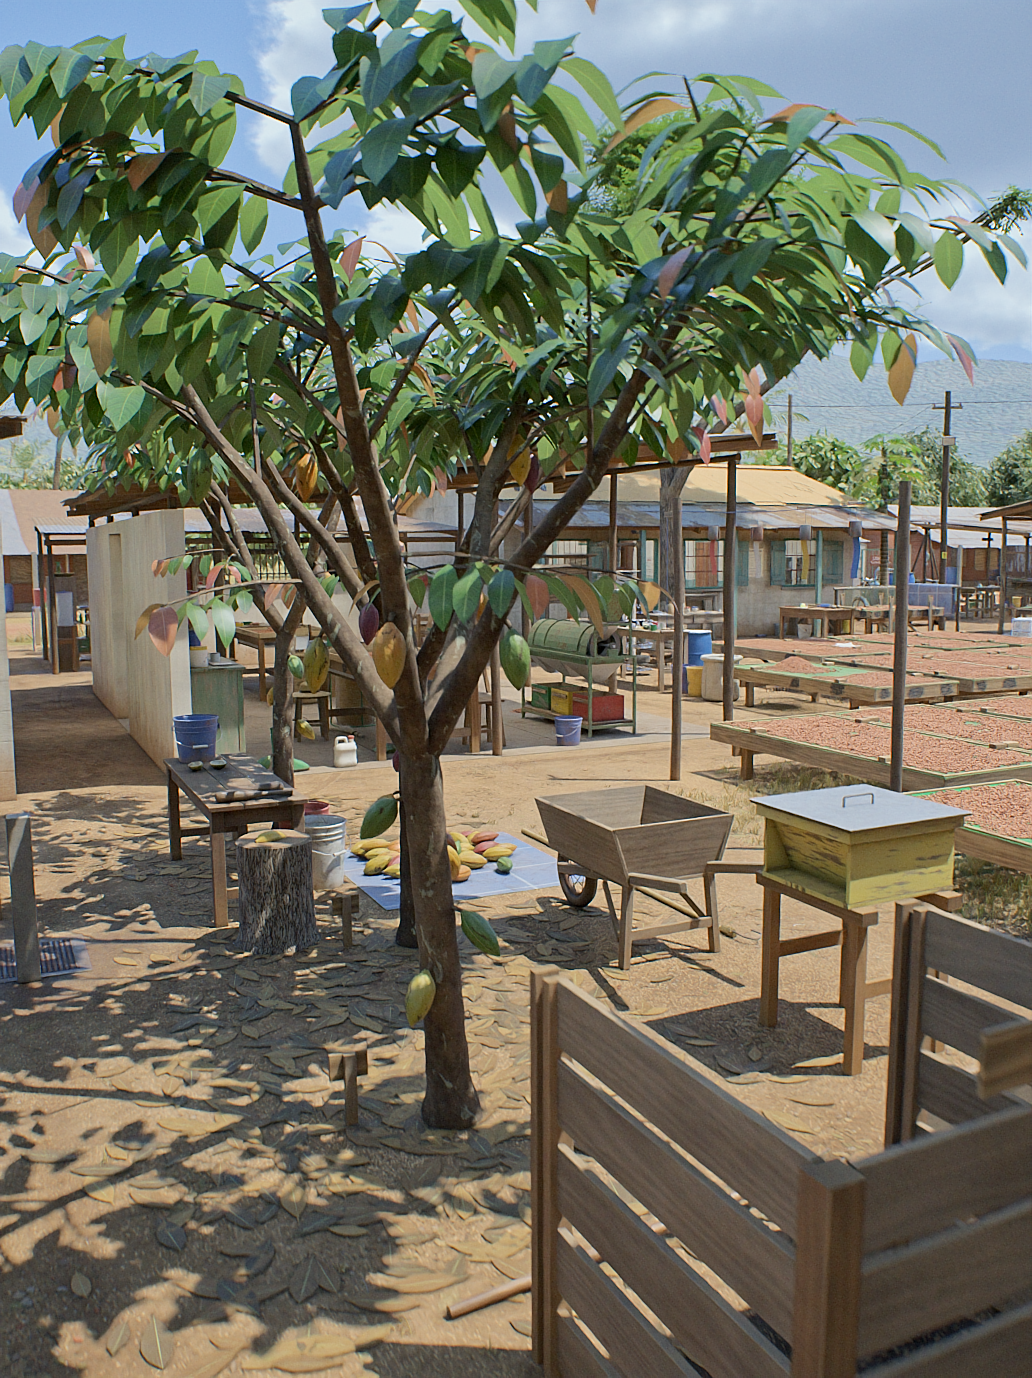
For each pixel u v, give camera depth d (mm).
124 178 2390
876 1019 4488
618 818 5787
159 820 7975
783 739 8635
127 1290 2841
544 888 6311
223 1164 3445
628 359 2883
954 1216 1755
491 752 10552
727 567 11244
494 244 2244
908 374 3359
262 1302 2800
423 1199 3252
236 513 22359
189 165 2306
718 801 8438
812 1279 1645
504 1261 2958
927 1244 1749
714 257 2577
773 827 4349
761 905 5964
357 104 2356
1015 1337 1856
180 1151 3530
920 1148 1705
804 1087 3926
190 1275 2906
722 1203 1891
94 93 2269
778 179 2539
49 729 12160
